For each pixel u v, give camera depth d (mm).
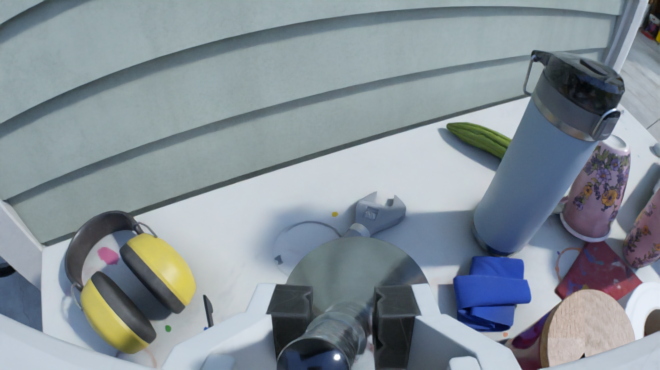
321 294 114
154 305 346
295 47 429
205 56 385
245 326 71
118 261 377
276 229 421
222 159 506
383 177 479
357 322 68
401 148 517
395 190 465
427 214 441
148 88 376
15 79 266
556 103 245
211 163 501
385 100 567
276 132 518
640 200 463
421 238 418
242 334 69
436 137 536
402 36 484
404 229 426
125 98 368
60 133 347
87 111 352
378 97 557
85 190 425
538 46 623
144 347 281
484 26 532
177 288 300
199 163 492
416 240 416
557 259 395
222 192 455
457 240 416
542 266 389
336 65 472
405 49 501
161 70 370
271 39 408
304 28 417
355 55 474
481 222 388
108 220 384
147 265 293
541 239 416
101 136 381
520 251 405
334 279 118
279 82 453
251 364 72
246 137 500
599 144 346
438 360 69
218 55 392
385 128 608
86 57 303
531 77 699
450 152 516
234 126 480
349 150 511
